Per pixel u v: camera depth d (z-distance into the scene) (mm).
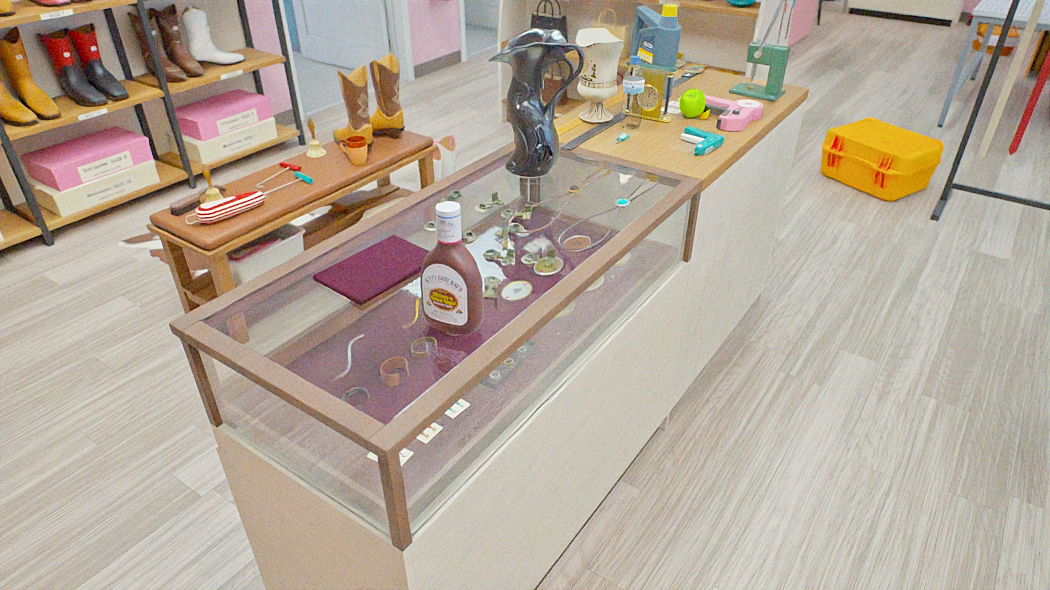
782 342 2717
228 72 3762
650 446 2266
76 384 2504
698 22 3886
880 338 2740
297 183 2800
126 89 3520
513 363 1542
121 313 2862
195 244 2467
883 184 3689
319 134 4478
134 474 2163
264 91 4380
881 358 2639
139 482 2137
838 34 6586
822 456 2233
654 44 2230
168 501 2078
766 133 2169
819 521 2027
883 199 3715
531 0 4422
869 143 3692
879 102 5015
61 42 3226
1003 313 2881
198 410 2397
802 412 2398
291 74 4089
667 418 2300
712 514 2046
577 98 4563
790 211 3622
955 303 2940
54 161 3299
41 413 2382
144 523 2014
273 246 2741
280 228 2935
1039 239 3389
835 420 2366
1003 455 2239
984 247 3324
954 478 2160
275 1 3853
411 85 5299
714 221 2022
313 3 5528
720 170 1911
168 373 2555
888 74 5563
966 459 2224
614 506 2068
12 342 2702
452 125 4615
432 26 5404
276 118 4510
